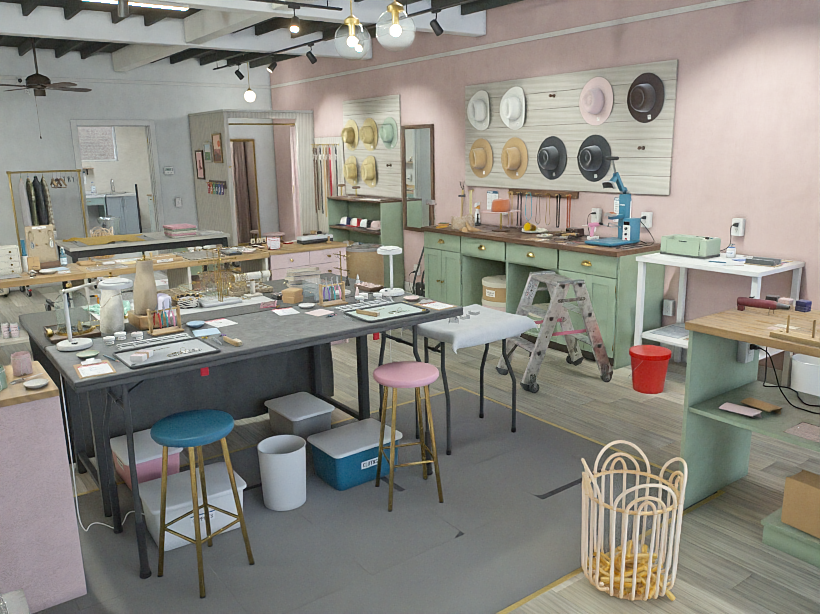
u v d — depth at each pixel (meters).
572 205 6.166
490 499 3.412
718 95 4.947
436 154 7.588
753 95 4.750
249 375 4.365
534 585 2.738
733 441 3.463
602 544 2.904
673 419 4.355
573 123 5.995
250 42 7.378
